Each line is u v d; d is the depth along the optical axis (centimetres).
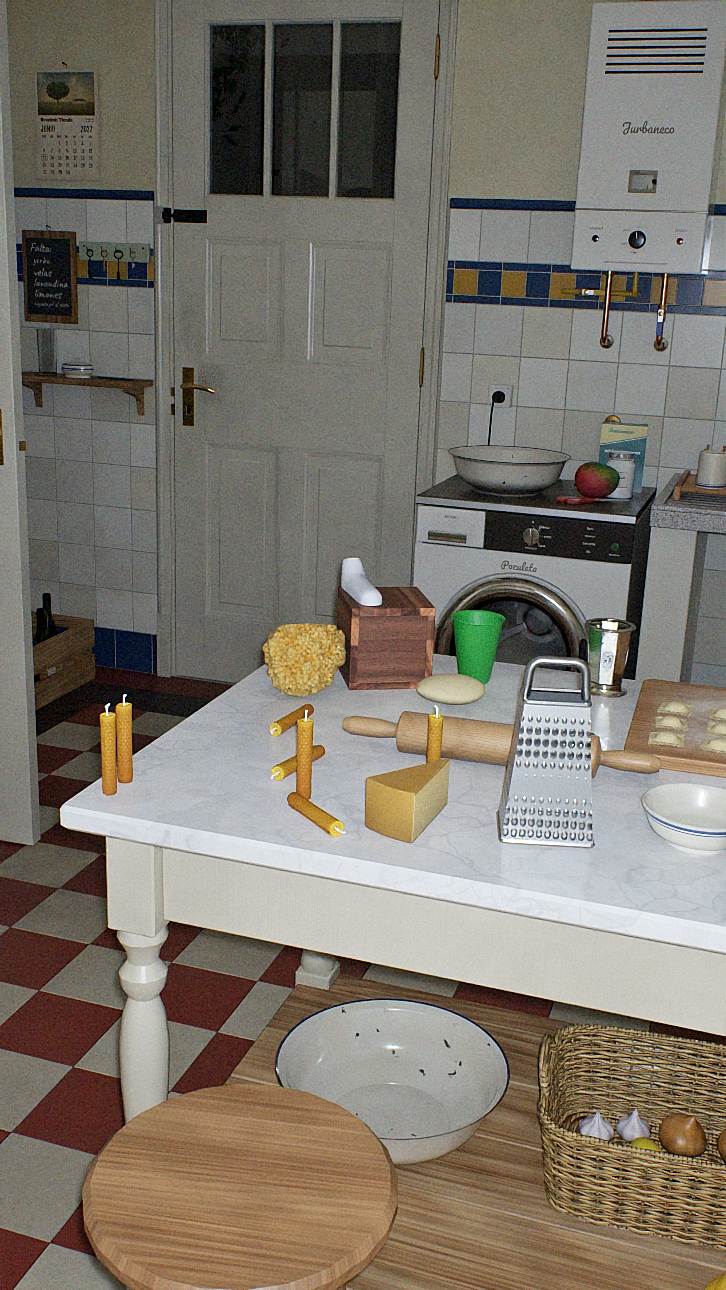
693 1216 167.6
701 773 166.0
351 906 146.9
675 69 332.9
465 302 389.5
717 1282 156.4
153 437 435.0
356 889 146.0
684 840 140.5
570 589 342.7
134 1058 160.5
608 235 349.4
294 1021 216.9
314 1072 197.5
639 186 365.3
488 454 372.8
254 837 142.5
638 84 336.9
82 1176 207.0
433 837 144.4
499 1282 162.5
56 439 447.1
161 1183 127.2
